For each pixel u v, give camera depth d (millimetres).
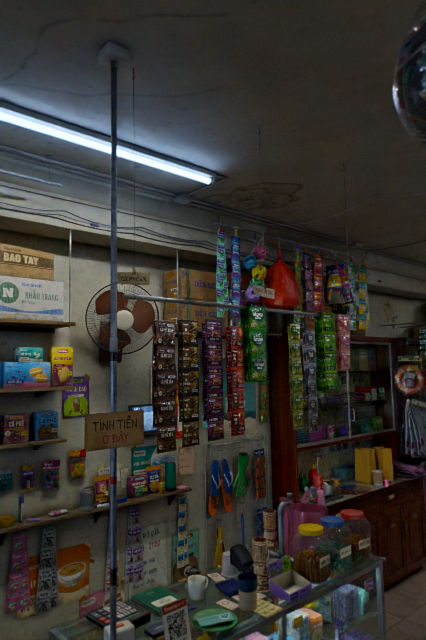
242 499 3797
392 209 3466
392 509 4262
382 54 1743
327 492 3974
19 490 2710
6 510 2657
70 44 1660
